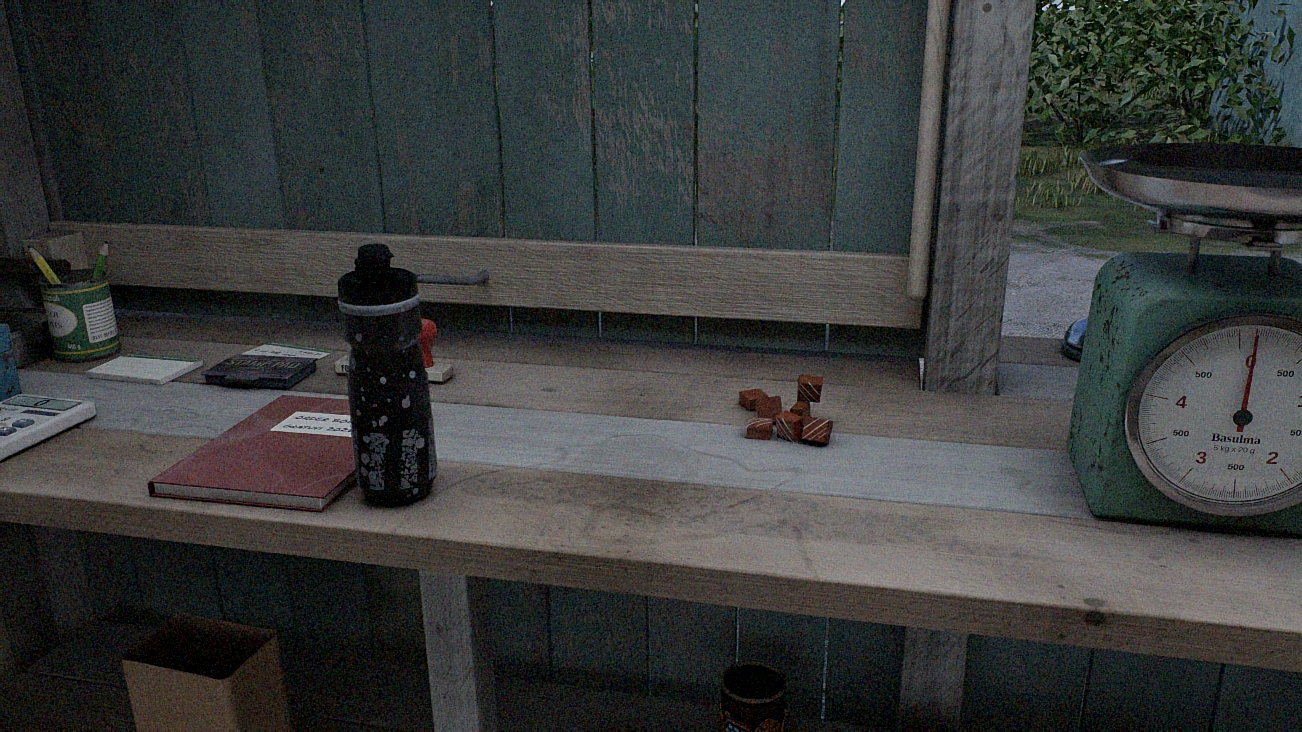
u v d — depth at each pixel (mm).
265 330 1432
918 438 1053
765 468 985
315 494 905
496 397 1175
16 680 1470
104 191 1449
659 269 1277
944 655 1292
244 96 1352
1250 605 751
